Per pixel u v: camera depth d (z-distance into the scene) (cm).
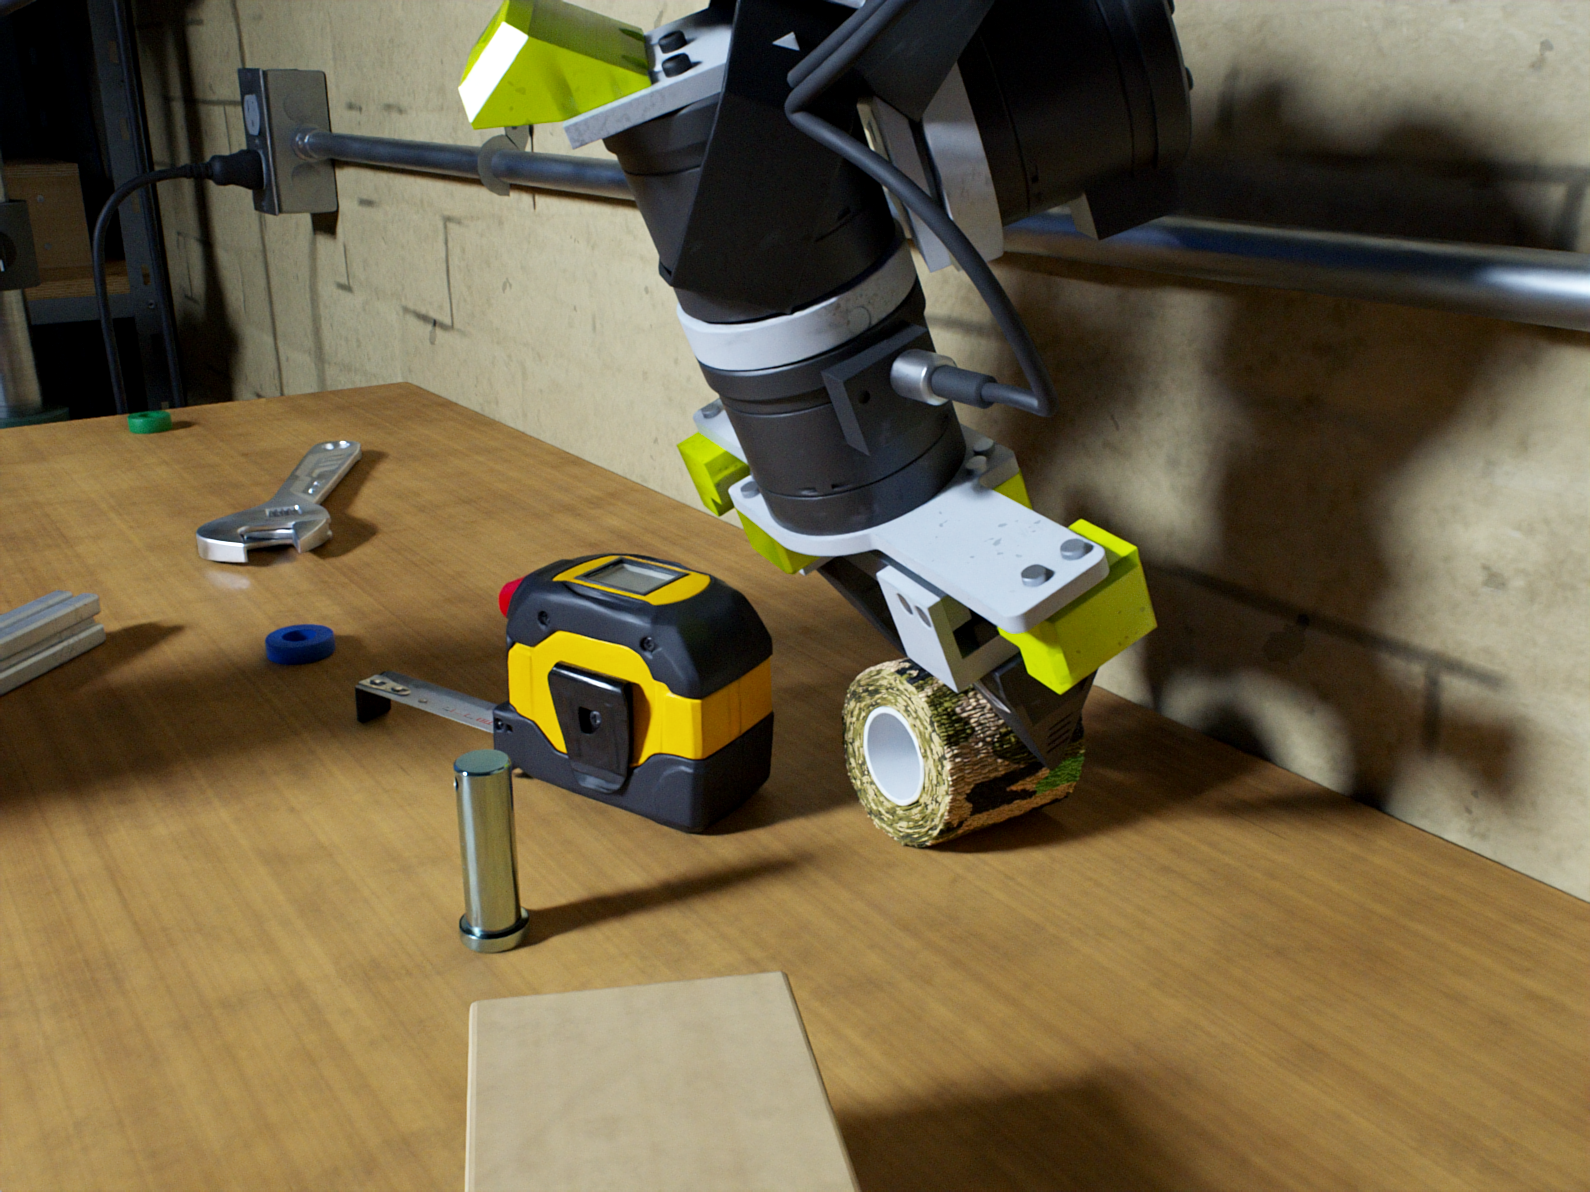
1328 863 40.4
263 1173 28.9
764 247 30.6
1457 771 41.6
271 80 104.3
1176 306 46.6
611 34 31.2
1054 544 32.0
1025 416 53.3
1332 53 40.4
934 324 56.4
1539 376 37.5
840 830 42.1
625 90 29.2
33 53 198.6
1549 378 37.3
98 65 148.9
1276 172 42.6
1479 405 38.9
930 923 37.5
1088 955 36.1
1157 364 47.7
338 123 106.3
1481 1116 30.6
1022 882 39.4
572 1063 24.8
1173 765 46.2
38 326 242.5
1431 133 38.5
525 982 35.0
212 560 65.2
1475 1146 29.7
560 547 67.2
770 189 29.7
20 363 124.5
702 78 28.8
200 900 38.4
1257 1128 30.2
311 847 41.1
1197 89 44.3
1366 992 34.7
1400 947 36.5
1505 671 39.8
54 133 189.7
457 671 53.2
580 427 83.5
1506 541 39.1
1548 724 39.1
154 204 158.2
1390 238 37.9
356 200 106.4
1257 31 42.2
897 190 27.2
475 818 35.0
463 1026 33.4
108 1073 31.7
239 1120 30.3
